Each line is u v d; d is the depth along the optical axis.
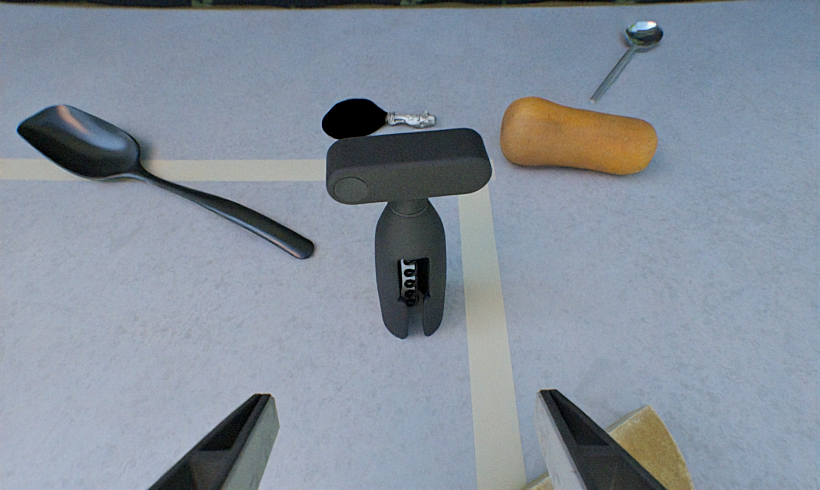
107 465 0.235
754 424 0.241
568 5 0.629
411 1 0.556
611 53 0.480
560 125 0.328
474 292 0.296
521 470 0.229
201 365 0.268
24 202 0.357
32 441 0.244
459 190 0.175
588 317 0.283
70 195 0.361
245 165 0.379
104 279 0.309
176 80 0.465
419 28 0.524
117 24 0.543
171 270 0.312
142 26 0.539
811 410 0.246
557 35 0.507
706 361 0.263
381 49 0.496
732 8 0.533
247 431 0.095
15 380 0.265
